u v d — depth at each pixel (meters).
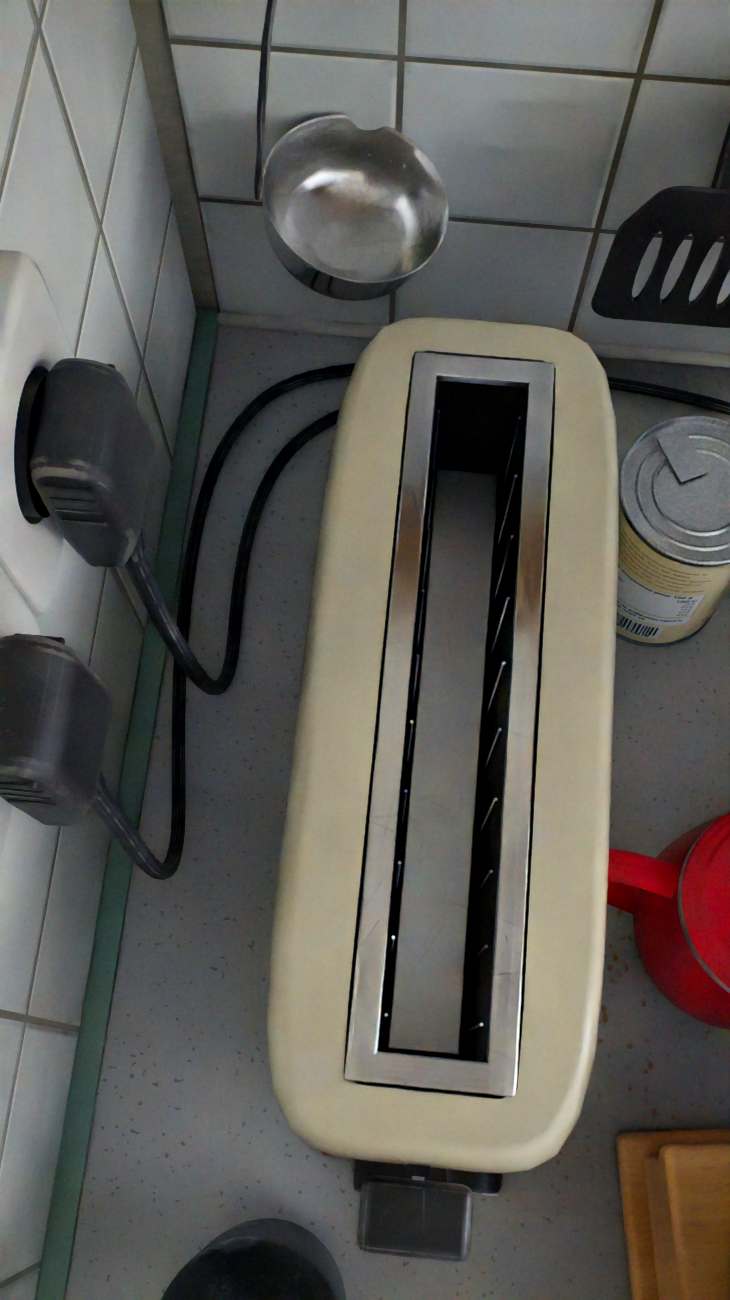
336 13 0.508
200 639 0.654
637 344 0.706
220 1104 0.579
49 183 0.430
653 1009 0.593
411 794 0.511
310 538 0.673
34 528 0.317
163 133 0.595
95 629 0.550
